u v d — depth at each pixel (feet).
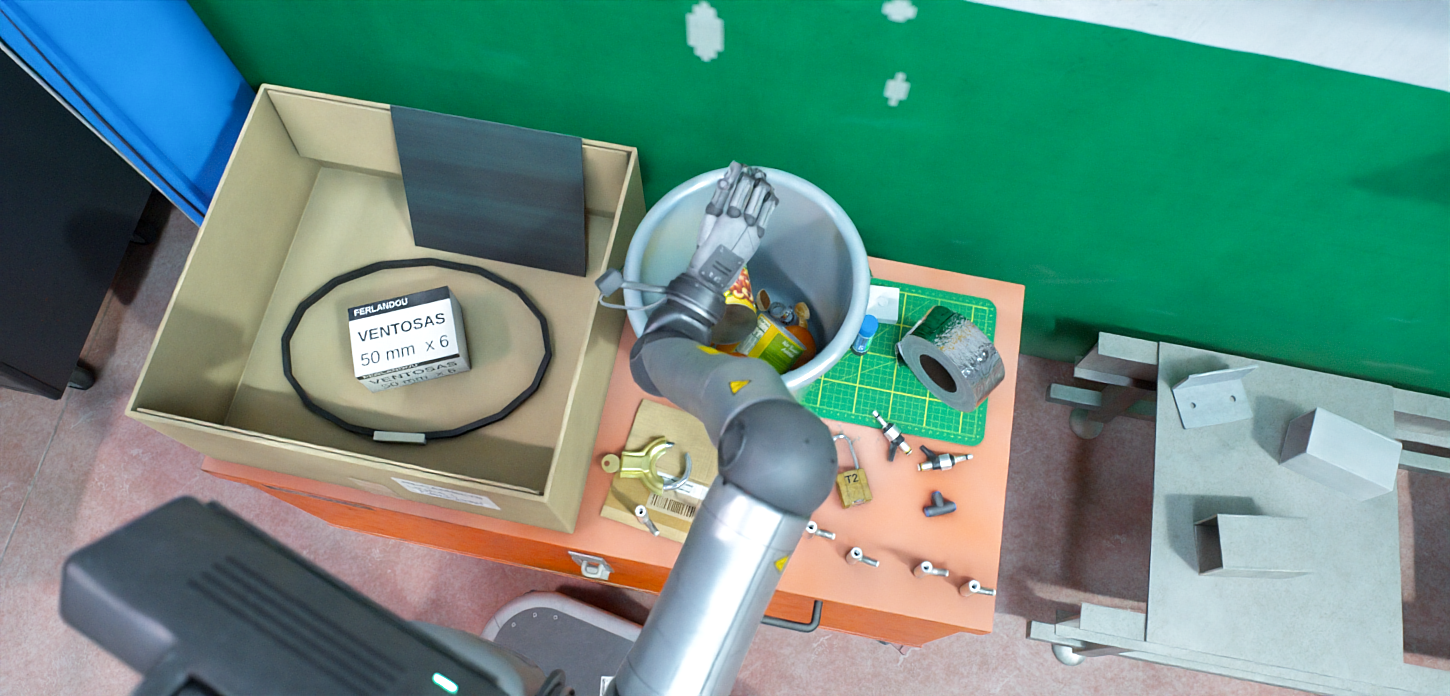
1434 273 4.699
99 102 4.119
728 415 2.443
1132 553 6.193
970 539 4.253
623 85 4.611
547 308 4.573
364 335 4.270
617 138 5.071
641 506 4.101
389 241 4.682
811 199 3.824
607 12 4.127
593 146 4.130
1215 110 3.931
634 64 4.438
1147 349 5.273
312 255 4.651
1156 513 4.943
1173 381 5.190
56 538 6.126
